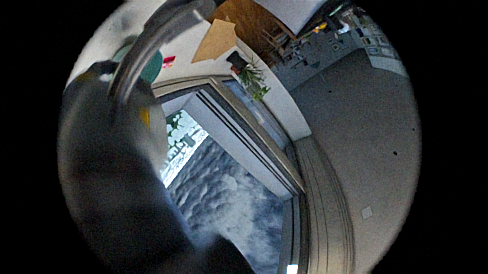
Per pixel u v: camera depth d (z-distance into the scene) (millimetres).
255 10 813
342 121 1547
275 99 1892
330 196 972
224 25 309
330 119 1871
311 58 4012
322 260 448
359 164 874
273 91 1800
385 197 305
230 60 733
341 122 1559
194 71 556
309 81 4441
